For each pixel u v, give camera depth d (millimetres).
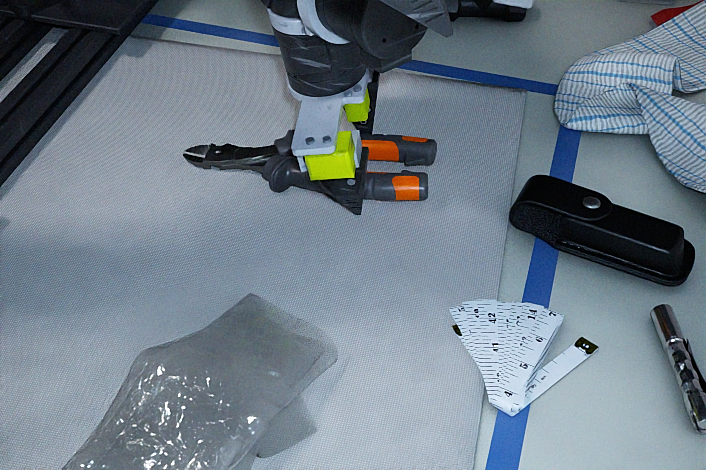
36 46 864
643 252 652
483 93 829
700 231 706
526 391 587
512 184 737
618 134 793
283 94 819
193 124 783
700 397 572
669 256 644
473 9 910
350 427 564
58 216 695
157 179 729
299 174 709
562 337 624
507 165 754
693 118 786
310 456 548
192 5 931
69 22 830
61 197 710
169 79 831
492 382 585
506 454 554
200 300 637
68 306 629
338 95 646
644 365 608
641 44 894
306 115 636
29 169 734
